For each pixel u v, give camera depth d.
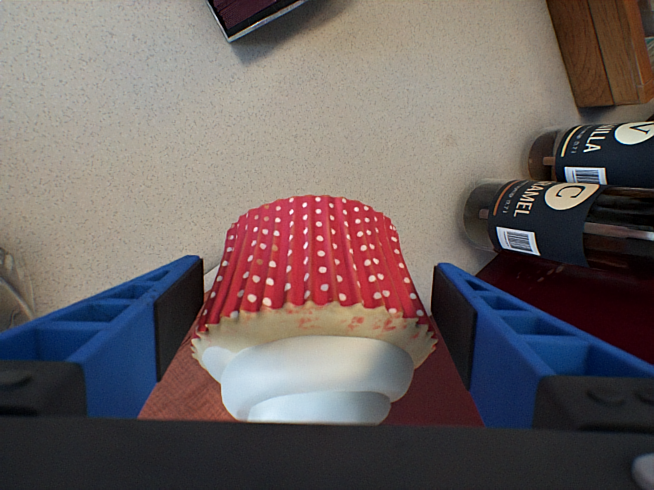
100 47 0.365
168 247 0.406
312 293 0.126
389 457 0.053
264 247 0.143
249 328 0.129
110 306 0.106
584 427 0.068
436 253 0.540
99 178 0.376
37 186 0.358
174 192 0.403
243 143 0.424
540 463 0.053
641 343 0.401
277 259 0.138
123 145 0.381
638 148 0.471
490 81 0.545
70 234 0.371
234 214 0.429
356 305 0.126
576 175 0.525
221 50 0.406
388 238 0.156
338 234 0.144
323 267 0.135
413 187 0.514
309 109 0.449
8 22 0.338
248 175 0.430
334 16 0.448
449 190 0.538
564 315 0.461
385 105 0.486
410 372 0.143
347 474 0.051
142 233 0.395
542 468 0.052
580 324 0.444
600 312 0.445
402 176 0.506
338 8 0.449
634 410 0.071
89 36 0.361
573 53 0.578
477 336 0.111
